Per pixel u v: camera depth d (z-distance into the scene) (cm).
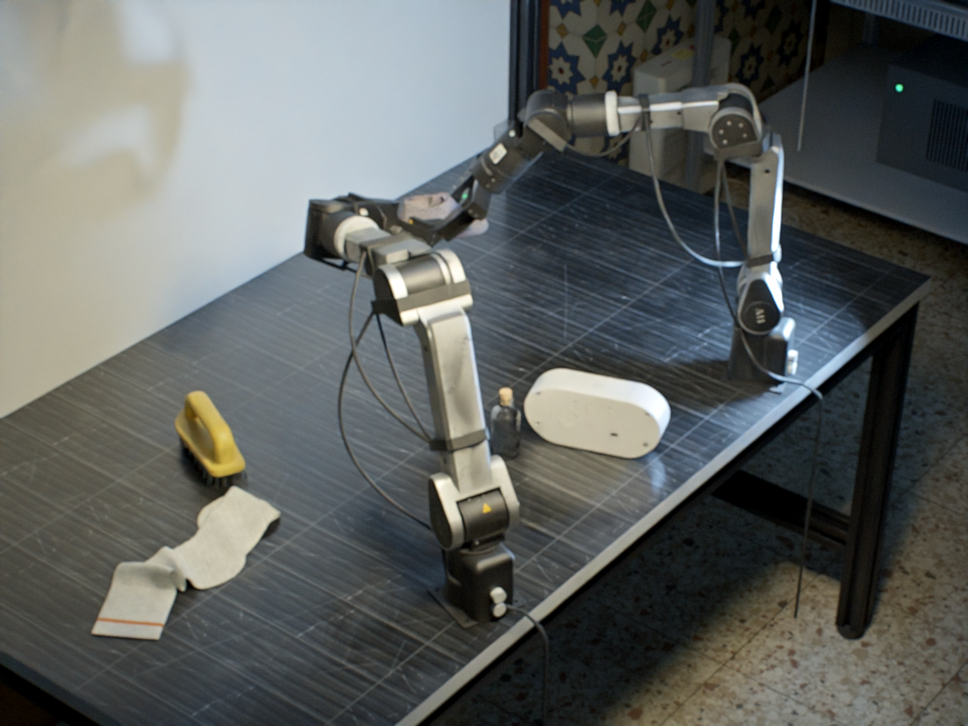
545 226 322.9
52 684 228.8
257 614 239.4
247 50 286.5
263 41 288.6
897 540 376.0
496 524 235.7
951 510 384.7
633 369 287.9
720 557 369.8
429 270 230.7
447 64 327.6
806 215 483.6
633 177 338.5
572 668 342.5
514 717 331.8
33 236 265.0
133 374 282.3
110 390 278.7
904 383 323.2
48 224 266.5
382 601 242.2
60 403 275.6
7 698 308.9
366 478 238.8
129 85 269.6
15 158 257.5
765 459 396.8
